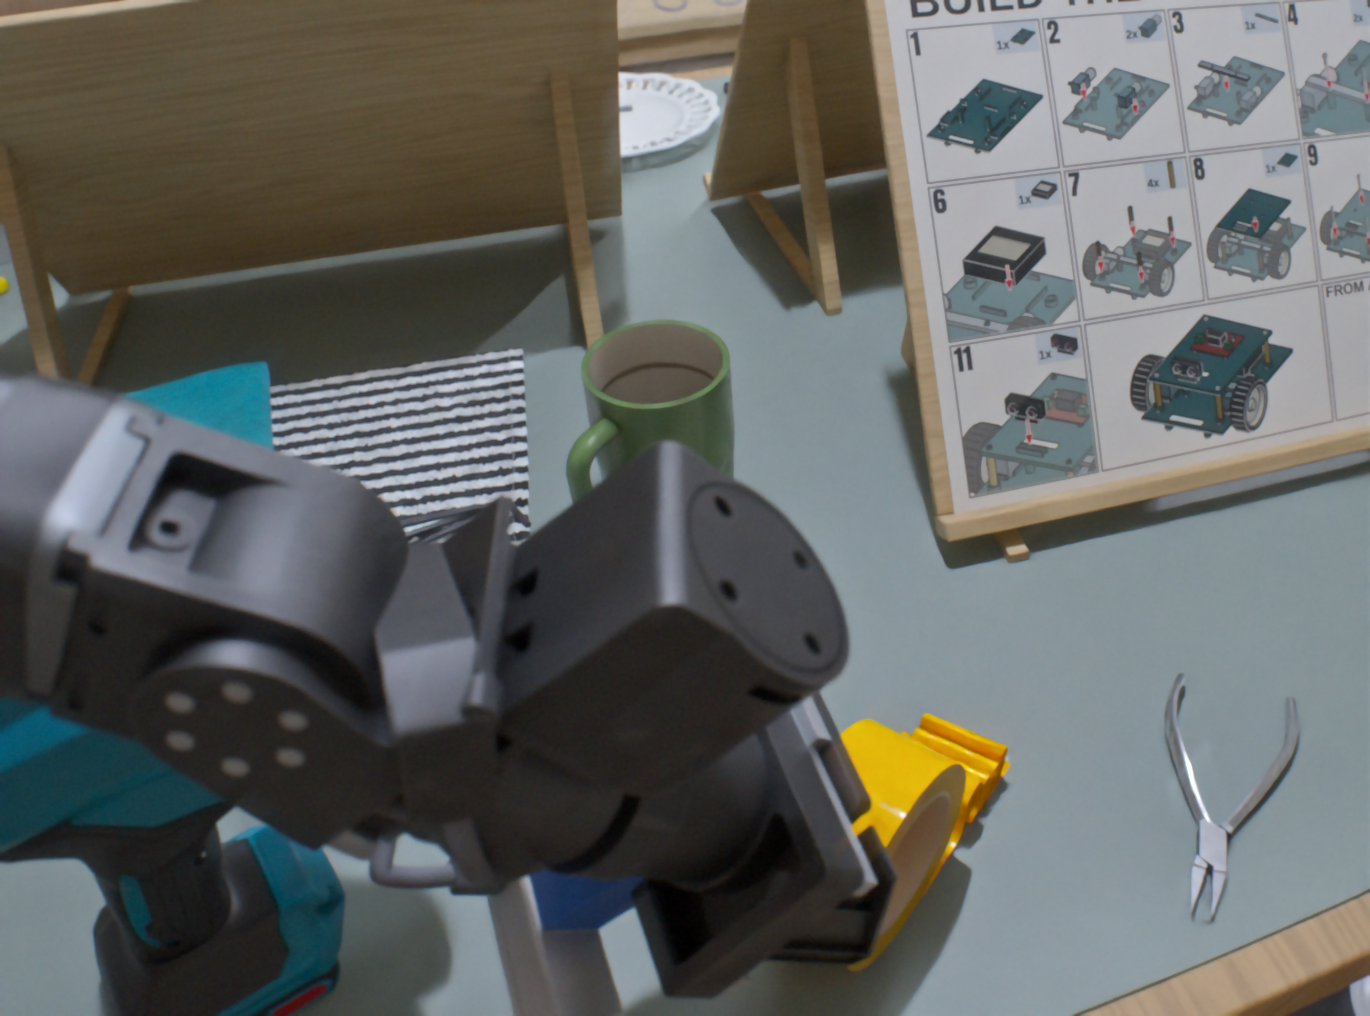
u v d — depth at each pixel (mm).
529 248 941
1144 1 696
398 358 815
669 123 1118
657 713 269
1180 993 454
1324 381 723
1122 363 691
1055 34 683
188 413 724
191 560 249
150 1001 399
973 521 654
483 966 459
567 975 346
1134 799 534
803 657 278
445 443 735
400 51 714
